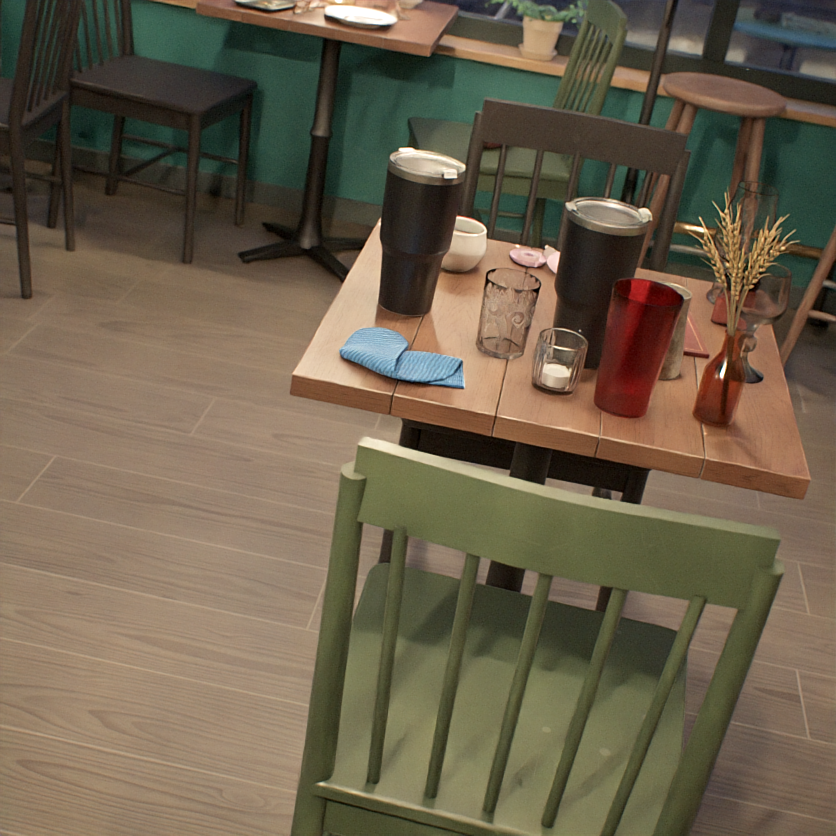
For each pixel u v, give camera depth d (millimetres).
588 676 1238
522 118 2387
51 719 2061
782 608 2657
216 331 3425
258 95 4204
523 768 1448
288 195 4323
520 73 4050
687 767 1272
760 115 3357
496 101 2374
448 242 1742
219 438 2929
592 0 3697
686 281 2074
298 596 2447
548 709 1545
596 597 2592
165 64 3972
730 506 3003
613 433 1557
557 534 1142
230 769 2022
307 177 3883
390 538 2276
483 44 4118
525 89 4069
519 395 1610
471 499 1149
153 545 2523
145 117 3666
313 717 1338
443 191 1688
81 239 3850
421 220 1701
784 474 1531
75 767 1977
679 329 1698
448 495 1154
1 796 1905
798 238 4141
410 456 1155
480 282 1931
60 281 3560
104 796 1934
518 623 1689
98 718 2078
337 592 1238
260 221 4213
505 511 1144
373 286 1855
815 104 4064
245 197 4349
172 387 3111
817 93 4070
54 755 1993
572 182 2422
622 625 1720
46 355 3160
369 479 1171
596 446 1552
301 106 4199
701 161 4083
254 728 2112
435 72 4088
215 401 3081
